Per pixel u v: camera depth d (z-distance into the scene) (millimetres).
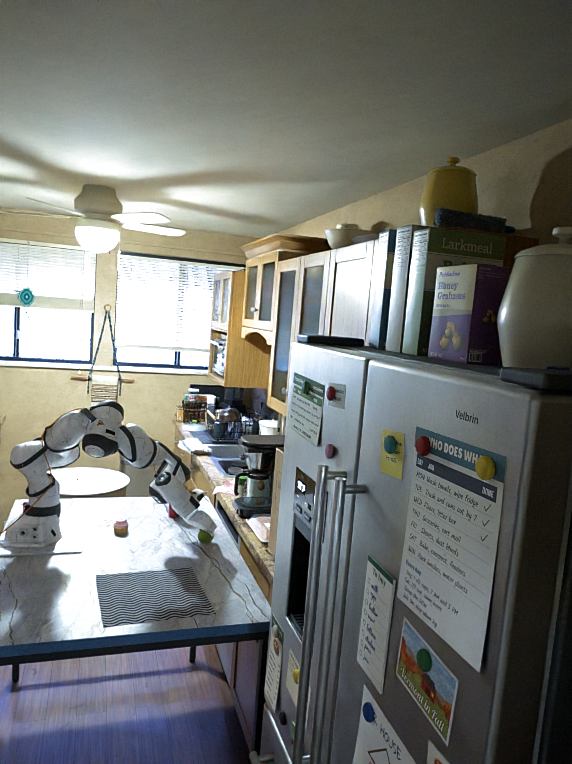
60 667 2904
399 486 967
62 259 4368
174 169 2656
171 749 2423
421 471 903
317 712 1113
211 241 4692
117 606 1817
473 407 787
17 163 2787
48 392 4468
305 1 1160
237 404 4663
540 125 1737
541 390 711
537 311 945
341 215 3236
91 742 2426
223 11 1224
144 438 2100
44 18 1317
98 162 2638
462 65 1385
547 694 757
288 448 1522
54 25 1347
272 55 1413
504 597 714
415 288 1286
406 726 915
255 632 1795
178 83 1636
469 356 1116
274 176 2637
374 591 1022
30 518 2201
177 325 4691
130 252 4568
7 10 1294
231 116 1876
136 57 1486
